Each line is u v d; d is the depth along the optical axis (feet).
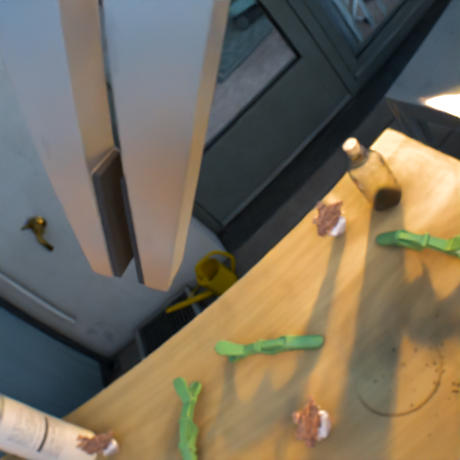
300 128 6.135
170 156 0.236
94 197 0.271
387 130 1.611
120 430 1.238
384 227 1.284
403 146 1.488
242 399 1.098
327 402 0.929
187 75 0.212
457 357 0.795
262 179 6.107
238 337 1.317
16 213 4.473
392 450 0.706
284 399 1.016
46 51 0.234
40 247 4.648
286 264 1.451
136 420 1.244
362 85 6.349
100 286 5.015
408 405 0.780
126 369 4.932
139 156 0.243
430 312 0.947
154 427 1.178
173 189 0.245
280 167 6.145
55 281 4.799
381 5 7.116
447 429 0.664
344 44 6.093
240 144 5.858
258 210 5.894
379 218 1.326
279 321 1.268
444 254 1.052
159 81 0.218
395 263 1.151
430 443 0.662
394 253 1.181
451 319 0.888
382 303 1.075
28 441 1.036
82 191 0.272
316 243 1.435
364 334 1.034
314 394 0.974
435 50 2.576
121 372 4.934
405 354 0.901
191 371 1.309
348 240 1.348
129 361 5.029
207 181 5.813
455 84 2.238
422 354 0.868
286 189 5.839
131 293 5.184
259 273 1.501
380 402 0.835
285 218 5.411
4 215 4.430
